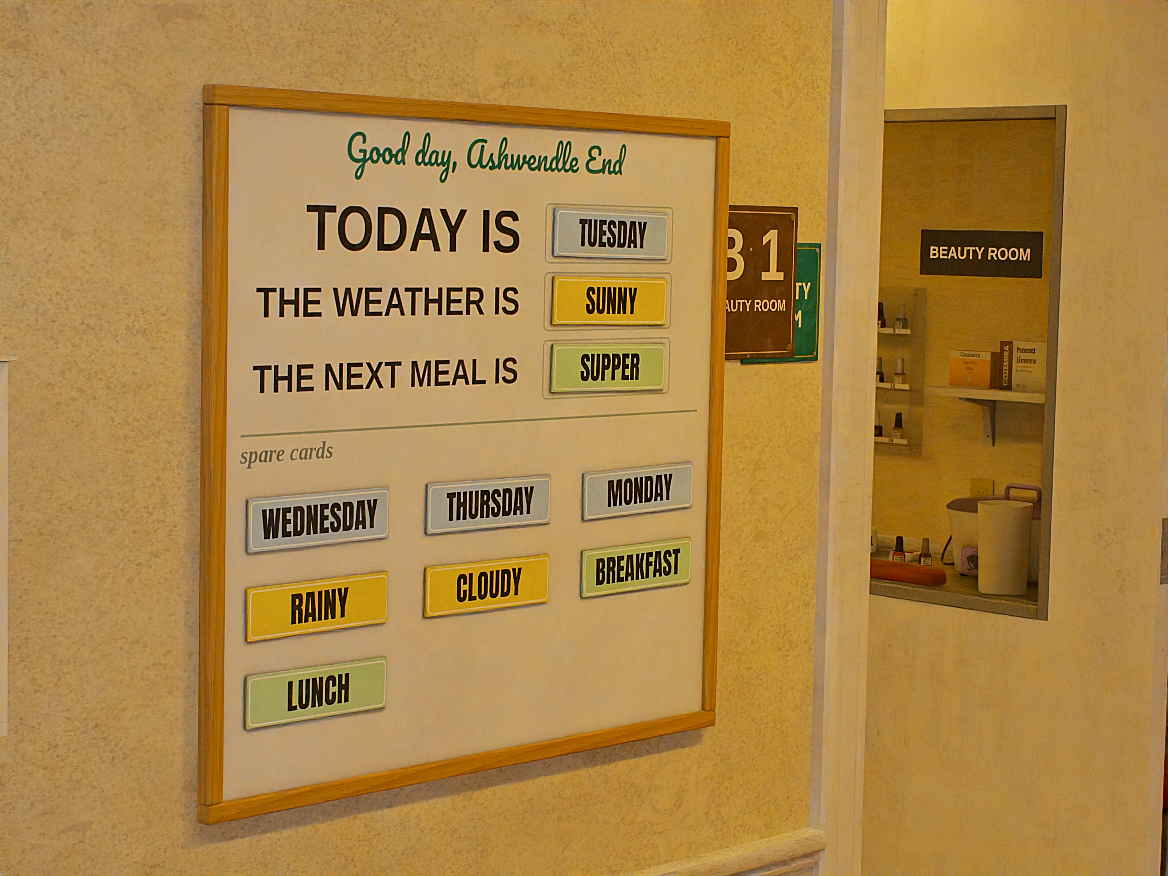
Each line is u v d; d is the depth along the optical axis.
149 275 2.419
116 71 2.374
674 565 2.984
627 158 2.879
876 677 4.507
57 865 2.391
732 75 3.021
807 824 3.235
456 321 2.701
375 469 2.632
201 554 2.482
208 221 2.450
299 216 2.533
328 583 2.591
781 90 3.090
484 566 2.753
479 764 2.765
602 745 2.909
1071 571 4.193
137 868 2.460
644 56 2.905
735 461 3.078
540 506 2.810
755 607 3.127
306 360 2.553
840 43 3.146
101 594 2.405
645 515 2.946
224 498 2.479
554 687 2.855
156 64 2.407
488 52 2.724
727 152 2.994
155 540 2.447
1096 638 4.163
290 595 2.555
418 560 2.686
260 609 2.527
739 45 3.026
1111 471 4.127
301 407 2.553
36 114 2.313
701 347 2.997
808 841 3.194
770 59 3.070
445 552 2.715
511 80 2.752
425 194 2.655
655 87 2.923
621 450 2.908
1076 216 4.155
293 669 2.567
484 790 2.802
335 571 2.602
